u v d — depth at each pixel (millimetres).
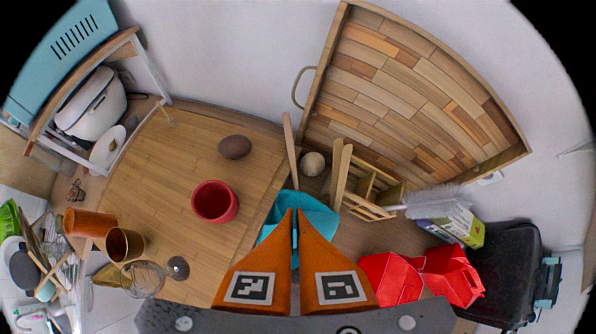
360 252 427
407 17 84
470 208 391
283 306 56
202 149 378
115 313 542
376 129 311
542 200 130
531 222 204
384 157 375
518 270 186
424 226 422
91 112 232
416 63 146
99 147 354
